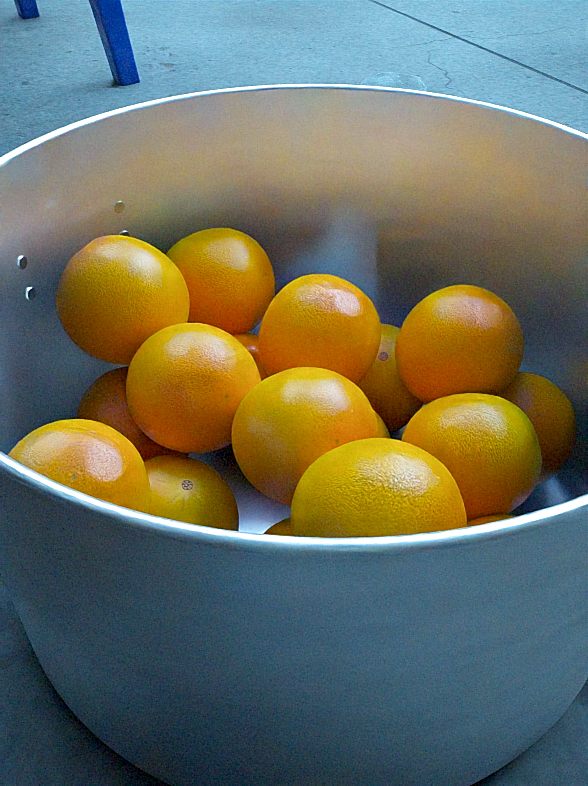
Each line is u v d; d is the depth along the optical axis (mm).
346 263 566
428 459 321
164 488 403
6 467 231
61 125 994
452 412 411
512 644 267
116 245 431
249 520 488
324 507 310
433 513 306
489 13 1395
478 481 398
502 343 431
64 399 506
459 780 344
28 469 230
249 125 493
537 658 287
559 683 325
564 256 463
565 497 502
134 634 266
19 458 348
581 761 378
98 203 469
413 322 449
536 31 1310
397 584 224
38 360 468
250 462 375
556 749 382
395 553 209
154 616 252
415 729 292
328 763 305
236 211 531
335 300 439
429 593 229
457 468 399
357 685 263
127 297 422
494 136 464
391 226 537
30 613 324
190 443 409
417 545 209
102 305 421
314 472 328
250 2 1452
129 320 426
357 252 558
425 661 257
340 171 518
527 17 1375
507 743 339
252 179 518
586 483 491
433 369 438
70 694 358
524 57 1204
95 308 422
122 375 469
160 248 521
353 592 225
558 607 264
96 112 1028
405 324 459
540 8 1421
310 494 320
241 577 224
